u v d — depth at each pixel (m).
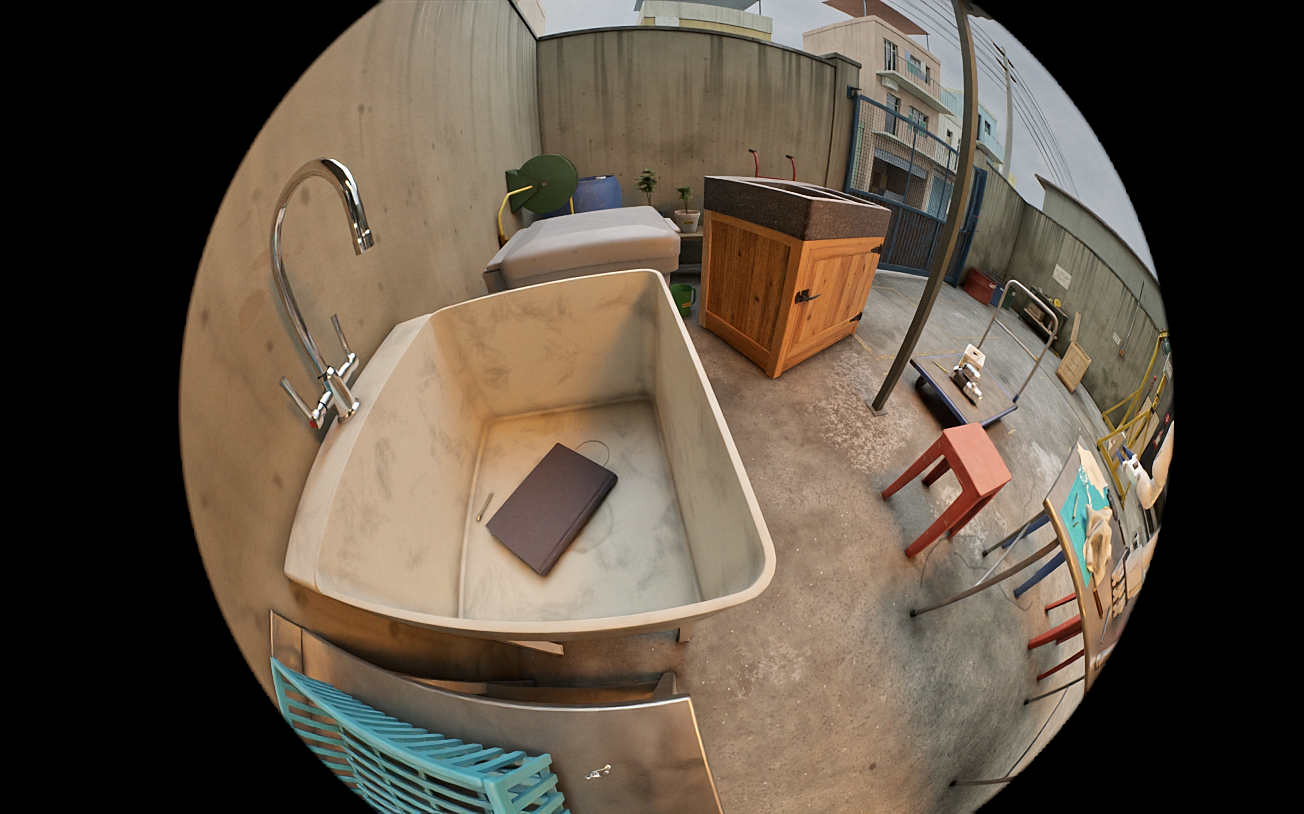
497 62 0.643
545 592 0.440
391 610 0.144
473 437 0.622
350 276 0.315
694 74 1.532
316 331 0.245
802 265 1.207
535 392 0.688
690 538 0.487
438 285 0.667
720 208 1.396
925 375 1.454
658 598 0.446
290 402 0.190
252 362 0.104
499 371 0.628
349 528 0.216
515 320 0.563
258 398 0.119
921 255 2.993
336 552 0.179
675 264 0.760
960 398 1.302
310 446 0.228
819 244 1.185
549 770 0.100
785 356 1.595
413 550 0.333
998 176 1.981
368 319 0.388
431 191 0.546
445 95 0.422
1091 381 1.692
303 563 0.130
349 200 0.130
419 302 0.578
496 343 0.583
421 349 0.454
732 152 2.109
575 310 0.583
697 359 0.363
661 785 0.105
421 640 0.353
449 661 0.402
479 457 0.626
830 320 1.687
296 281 0.176
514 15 0.515
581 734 0.134
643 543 0.514
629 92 1.591
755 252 1.385
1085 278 1.357
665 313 0.504
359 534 0.231
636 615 0.177
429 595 0.329
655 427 0.699
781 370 1.659
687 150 2.054
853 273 1.531
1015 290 3.103
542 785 0.077
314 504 0.186
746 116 1.861
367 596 0.201
